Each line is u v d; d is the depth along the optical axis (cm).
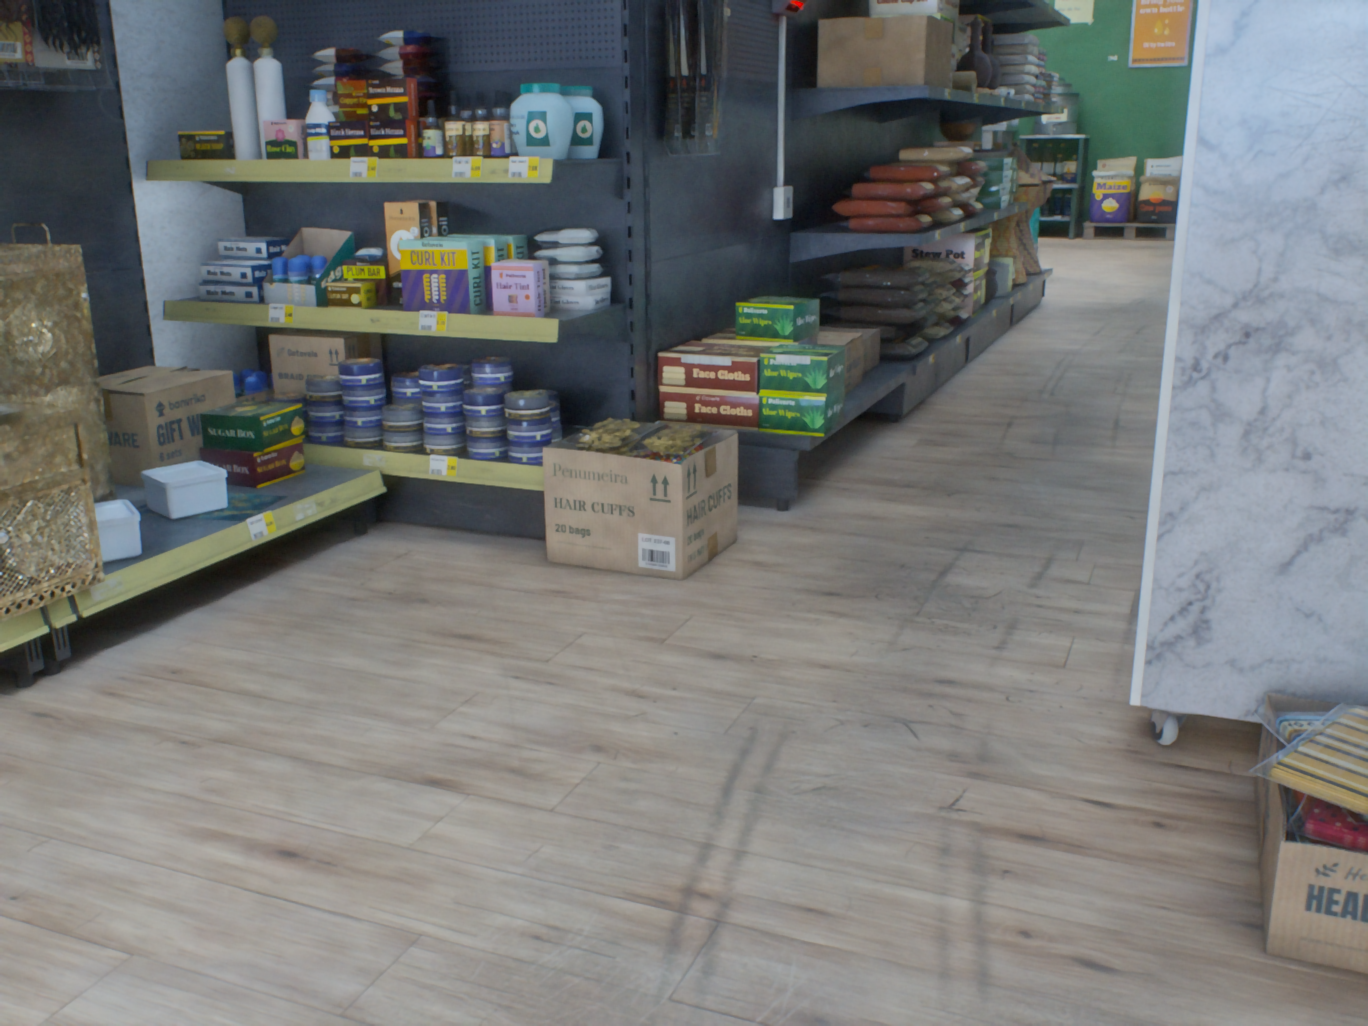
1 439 175.5
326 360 287.8
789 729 177.1
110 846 149.2
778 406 277.8
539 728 178.2
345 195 295.0
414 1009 120.6
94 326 263.5
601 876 142.1
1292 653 158.1
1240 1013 119.0
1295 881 124.5
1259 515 155.4
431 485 266.8
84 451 188.7
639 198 271.5
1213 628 161.0
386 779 164.4
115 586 199.8
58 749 173.4
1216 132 146.3
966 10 517.3
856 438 349.2
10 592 182.8
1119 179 1003.3
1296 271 146.9
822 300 402.1
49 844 149.8
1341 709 153.1
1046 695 187.2
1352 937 123.8
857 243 359.2
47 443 182.8
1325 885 123.6
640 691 189.8
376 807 157.5
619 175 266.0
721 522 251.8
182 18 286.0
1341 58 139.7
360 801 158.9
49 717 183.1
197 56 291.2
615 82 262.7
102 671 198.9
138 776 165.8
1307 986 122.7
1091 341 511.4
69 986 124.5
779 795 159.3
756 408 280.6
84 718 182.7
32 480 181.1
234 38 266.5
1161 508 159.6
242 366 314.8
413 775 165.3
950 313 418.2
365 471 261.9
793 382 275.3
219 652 206.0
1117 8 1021.5
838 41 350.7
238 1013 120.3
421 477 260.2
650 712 182.8
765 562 247.4
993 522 271.8
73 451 187.3
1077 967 125.8
